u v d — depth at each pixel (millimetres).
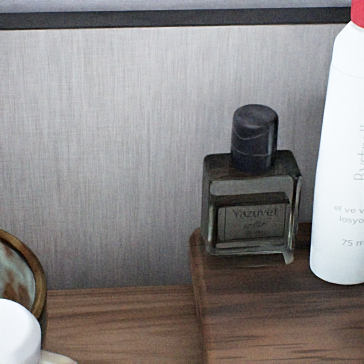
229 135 529
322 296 505
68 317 558
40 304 437
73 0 515
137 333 549
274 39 501
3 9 514
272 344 477
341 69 451
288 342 478
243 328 485
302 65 510
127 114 517
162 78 508
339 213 487
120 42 495
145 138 526
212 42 499
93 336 546
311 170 545
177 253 568
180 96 514
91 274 571
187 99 515
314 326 488
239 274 517
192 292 576
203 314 494
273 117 482
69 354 535
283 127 529
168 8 521
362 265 505
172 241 563
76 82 505
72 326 552
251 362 468
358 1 436
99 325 553
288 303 500
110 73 504
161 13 502
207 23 494
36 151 525
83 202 544
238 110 486
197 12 503
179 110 518
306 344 478
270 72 511
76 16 497
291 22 497
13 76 500
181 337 547
